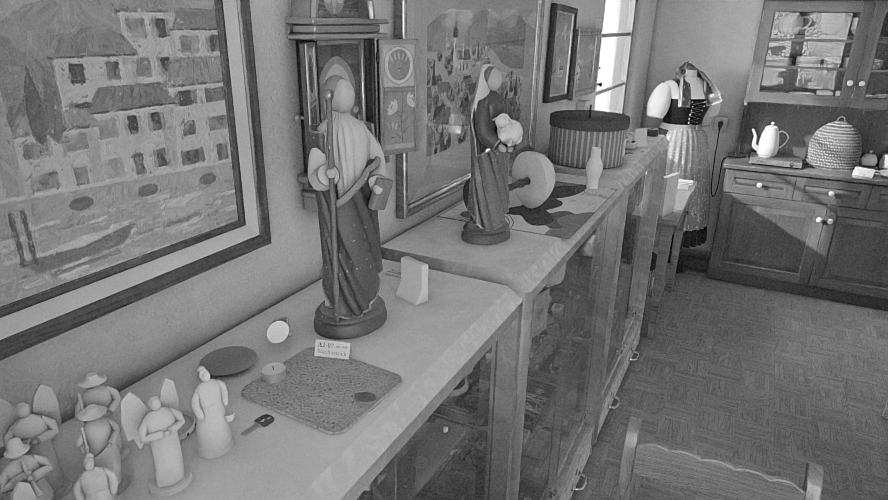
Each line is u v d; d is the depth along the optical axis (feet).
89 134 2.630
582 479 8.100
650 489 7.946
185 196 3.143
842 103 12.554
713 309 12.981
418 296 3.934
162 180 3.001
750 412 9.558
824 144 13.020
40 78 2.412
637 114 14.778
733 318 12.600
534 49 7.407
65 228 2.610
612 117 7.718
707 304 13.208
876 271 12.765
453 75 5.612
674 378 10.437
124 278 2.883
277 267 3.967
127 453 2.560
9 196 2.388
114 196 2.787
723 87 14.375
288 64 3.723
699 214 14.066
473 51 5.898
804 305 13.239
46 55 2.416
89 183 2.670
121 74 2.712
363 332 3.545
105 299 2.788
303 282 4.240
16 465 2.024
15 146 2.374
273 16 3.542
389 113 4.464
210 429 2.511
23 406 2.194
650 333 11.668
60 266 2.620
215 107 3.213
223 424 2.547
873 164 13.149
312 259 4.285
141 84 2.807
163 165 2.991
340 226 3.332
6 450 2.028
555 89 8.446
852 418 9.454
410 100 4.524
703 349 11.381
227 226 3.415
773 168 13.052
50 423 2.262
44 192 2.504
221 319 3.602
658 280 11.251
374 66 4.282
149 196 2.952
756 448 8.749
